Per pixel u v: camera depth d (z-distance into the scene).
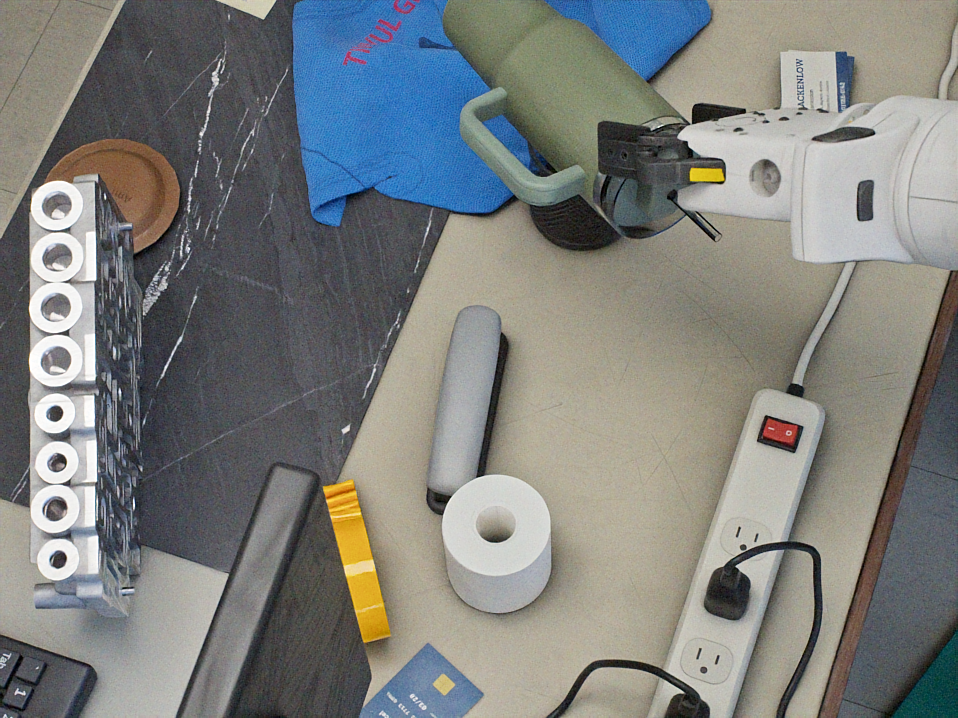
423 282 1.598
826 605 1.471
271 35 1.701
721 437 1.531
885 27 1.684
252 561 1.043
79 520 1.348
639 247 1.604
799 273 1.588
